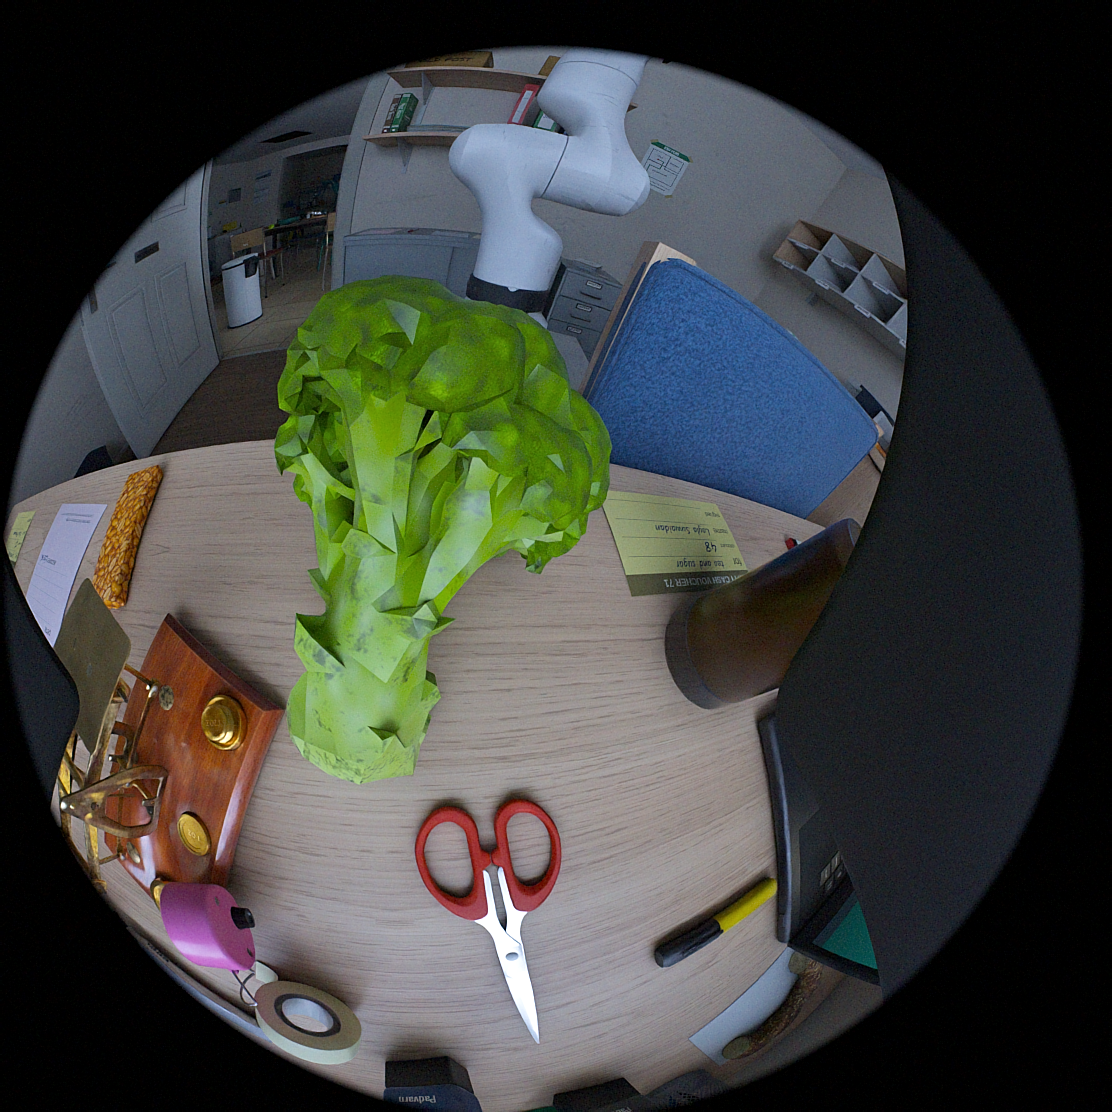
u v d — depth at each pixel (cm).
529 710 16.2
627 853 13.8
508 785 14.2
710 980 9.3
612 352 22.6
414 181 58.9
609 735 16.8
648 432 28.4
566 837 13.6
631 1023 7.0
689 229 88.5
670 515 26.0
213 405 93.7
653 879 13.3
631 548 22.9
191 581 12.3
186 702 9.0
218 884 5.5
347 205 59.0
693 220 82.8
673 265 15.4
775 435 28.0
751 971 9.6
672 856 14.2
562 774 15.1
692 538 25.6
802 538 34.5
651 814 15.2
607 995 8.5
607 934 11.1
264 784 10.1
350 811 11.2
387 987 6.4
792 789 16.6
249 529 15.0
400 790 12.5
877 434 26.6
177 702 8.7
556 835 13.0
